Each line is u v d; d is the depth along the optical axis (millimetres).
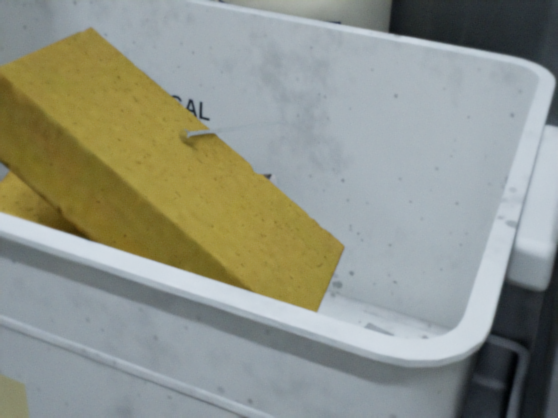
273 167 693
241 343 329
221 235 470
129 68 544
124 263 332
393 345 295
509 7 773
